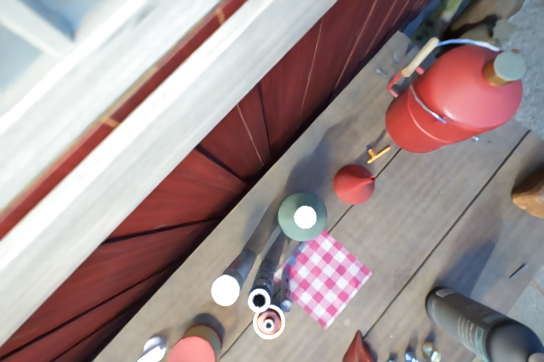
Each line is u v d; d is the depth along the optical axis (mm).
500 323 354
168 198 387
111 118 185
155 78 191
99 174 183
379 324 499
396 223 527
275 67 355
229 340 498
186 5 167
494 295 504
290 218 357
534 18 1558
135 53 162
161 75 194
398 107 498
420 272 512
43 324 351
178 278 516
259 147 600
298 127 884
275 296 510
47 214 175
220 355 494
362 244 522
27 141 147
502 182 537
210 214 741
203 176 425
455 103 375
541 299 1320
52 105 144
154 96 186
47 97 138
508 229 523
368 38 742
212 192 575
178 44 188
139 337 501
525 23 1554
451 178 540
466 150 548
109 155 181
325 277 512
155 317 506
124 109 189
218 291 328
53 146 163
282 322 452
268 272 428
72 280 325
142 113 185
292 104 583
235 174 629
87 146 186
